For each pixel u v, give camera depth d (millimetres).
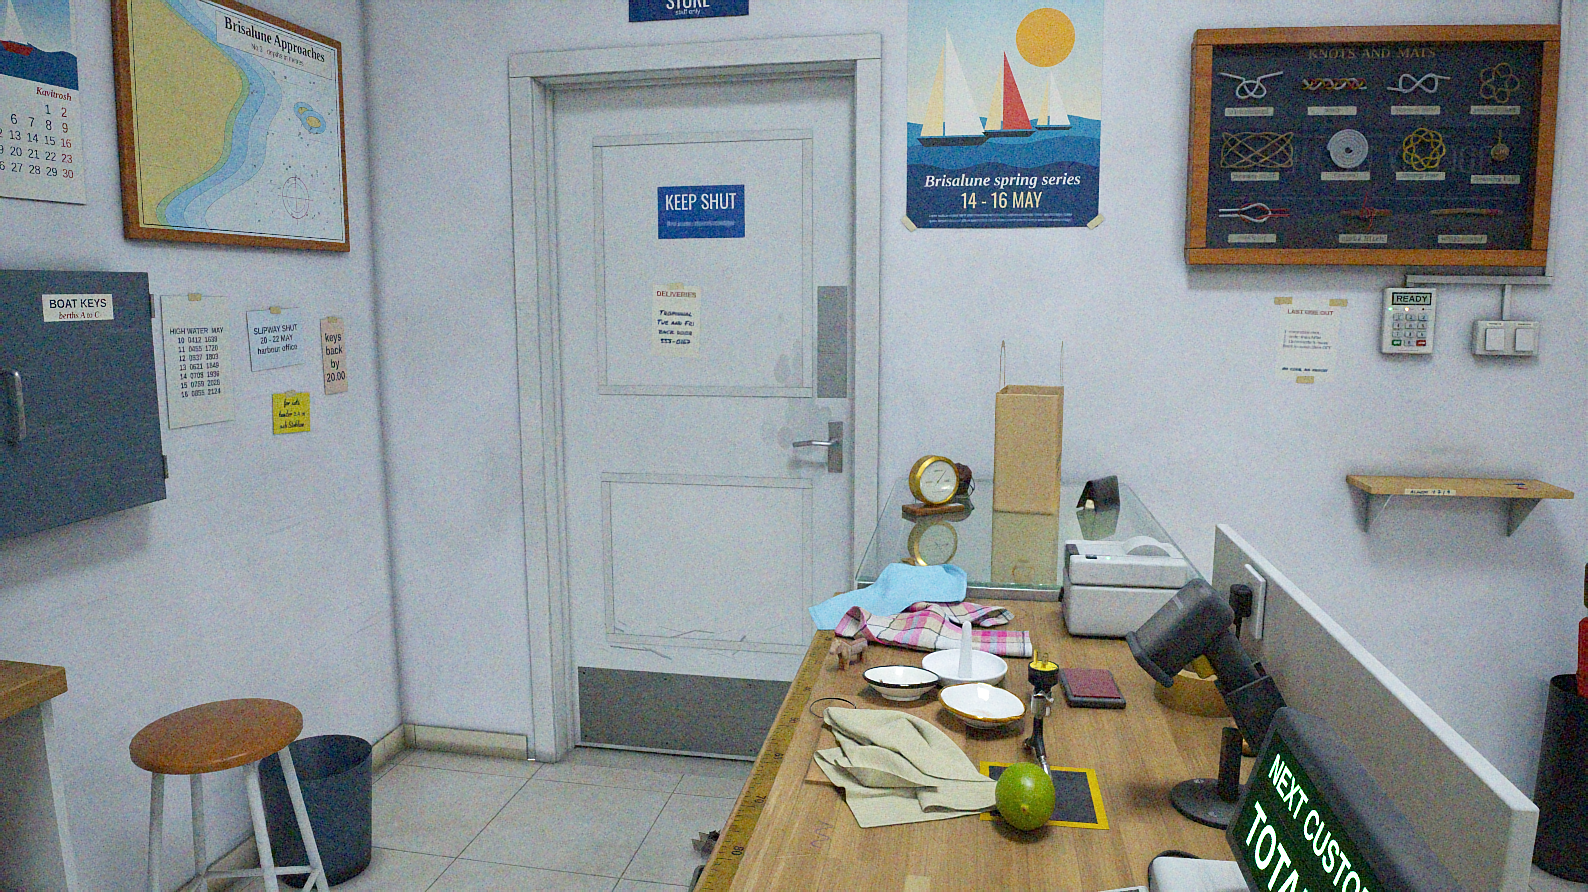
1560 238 2363
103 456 1899
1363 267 2461
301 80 2571
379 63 2874
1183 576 1455
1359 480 2455
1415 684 2573
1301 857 545
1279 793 597
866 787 1032
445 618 3084
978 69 2566
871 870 888
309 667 2703
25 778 1443
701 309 2906
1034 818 925
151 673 2152
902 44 2596
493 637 3061
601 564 3076
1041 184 2577
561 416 3027
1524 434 2440
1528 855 686
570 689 3138
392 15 2847
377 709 3030
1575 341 2388
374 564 3006
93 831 1992
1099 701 1238
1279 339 2522
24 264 1821
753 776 1068
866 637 1475
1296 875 543
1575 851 2321
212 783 2337
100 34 1966
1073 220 2576
